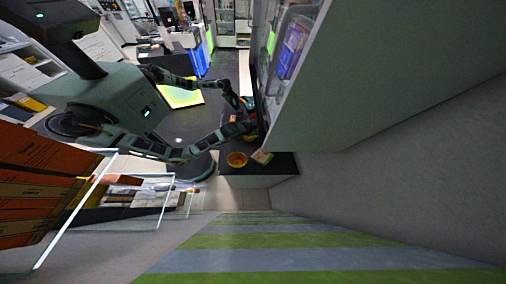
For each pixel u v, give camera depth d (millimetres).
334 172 447
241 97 1109
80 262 212
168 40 1546
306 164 629
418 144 239
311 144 363
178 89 1974
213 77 3150
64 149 216
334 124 268
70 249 270
